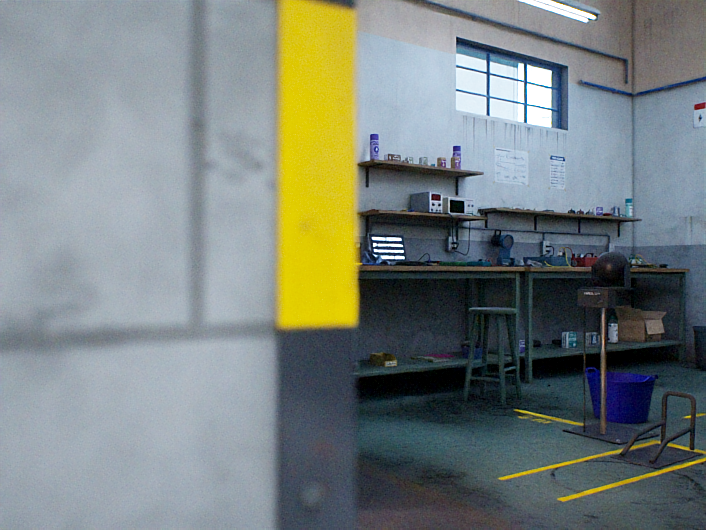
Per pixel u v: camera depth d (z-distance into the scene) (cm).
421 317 525.2
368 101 497.8
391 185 509.3
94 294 34.4
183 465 36.9
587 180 639.2
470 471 282.5
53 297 33.3
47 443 33.1
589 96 641.3
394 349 510.3
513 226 582.8
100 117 34.6
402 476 275.3
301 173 40.7
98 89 34.5
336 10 42.1
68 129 33.7
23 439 32.5
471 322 542.5
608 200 657.0
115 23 35.0
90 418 34.2
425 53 528.4
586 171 638.4
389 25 508.9
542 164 603.9
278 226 40.1
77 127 33.9
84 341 34.1
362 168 494.5
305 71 40.9
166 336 36.4
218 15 38.2
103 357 34.6
